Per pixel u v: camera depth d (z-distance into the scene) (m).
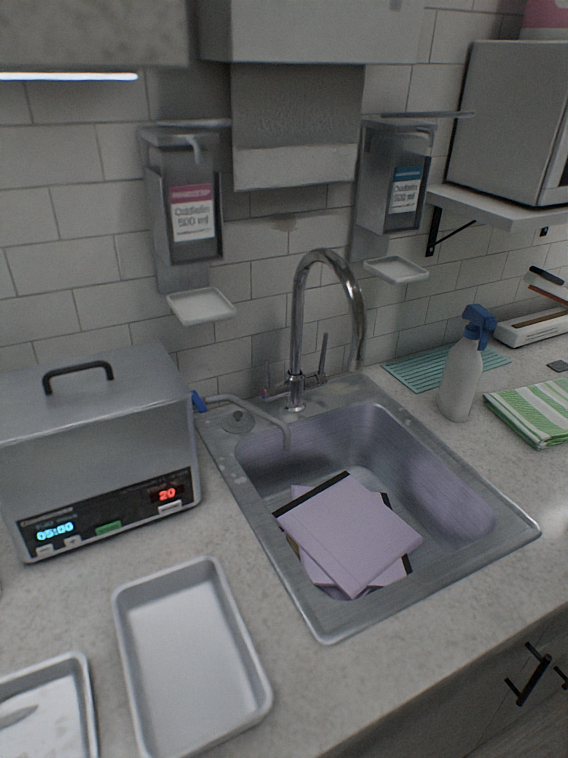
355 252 0.961
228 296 0.891
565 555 0.736
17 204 0.668
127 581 0.682
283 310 0.964
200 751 0.511
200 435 0.936
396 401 1.042
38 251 0.709
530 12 0.779
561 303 1.351
